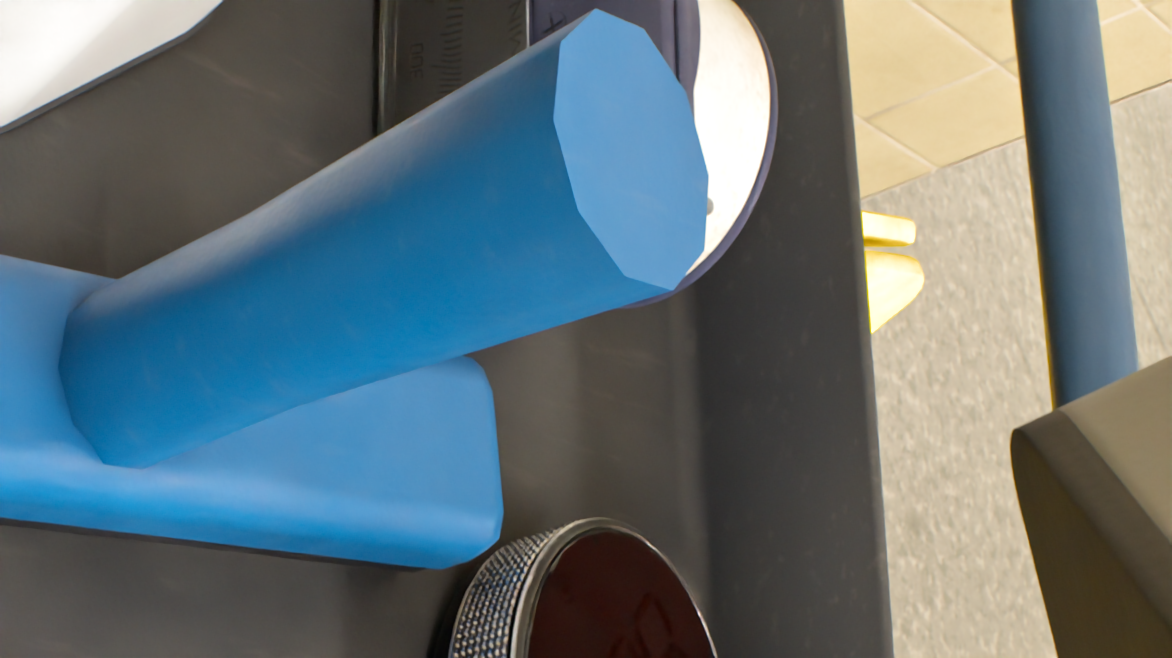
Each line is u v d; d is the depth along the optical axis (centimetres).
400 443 44.5
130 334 37.0
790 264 56.7
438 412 45.5
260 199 47.9
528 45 48.5
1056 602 8.3
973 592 227.1
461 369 46.4
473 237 31.9
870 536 53.9
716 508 57.2
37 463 37.8
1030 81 60.2
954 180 239.8
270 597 46.2
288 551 43.9
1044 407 246.6
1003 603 231.6
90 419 38.1
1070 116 59.3
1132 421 7.6
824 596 54.5
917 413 224.7
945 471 227.0
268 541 42.9
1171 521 7.0
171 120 46.4
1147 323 272.6
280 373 35.6
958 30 145.9
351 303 33.7
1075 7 60.0
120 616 43.1
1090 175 58.9
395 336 33.9
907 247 229.2
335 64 50.5
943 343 231.4
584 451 54.8
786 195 57.1
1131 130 279.8
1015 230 248.9
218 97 47.5
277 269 34.6
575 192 30.6
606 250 30.9
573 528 49.4
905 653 214.9
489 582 49.1
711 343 58.1
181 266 36.6
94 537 43.0
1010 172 250.7
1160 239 280.6
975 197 242.9
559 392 54.5
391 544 44.7
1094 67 59.8
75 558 42.5
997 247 244.8
